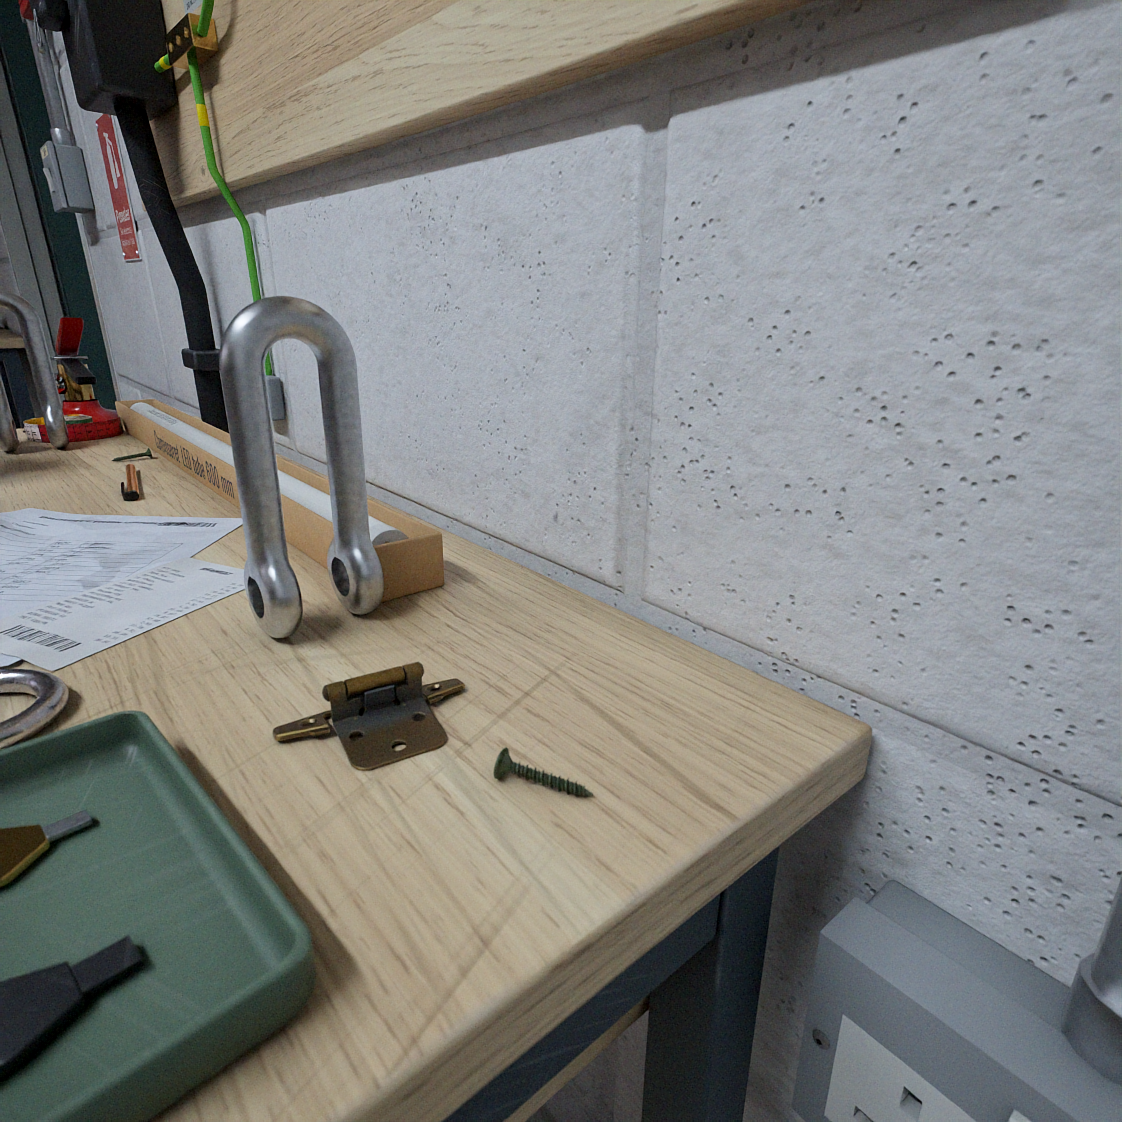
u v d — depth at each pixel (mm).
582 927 172
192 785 195
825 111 228
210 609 343
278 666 291
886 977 225
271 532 294
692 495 303
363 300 495
